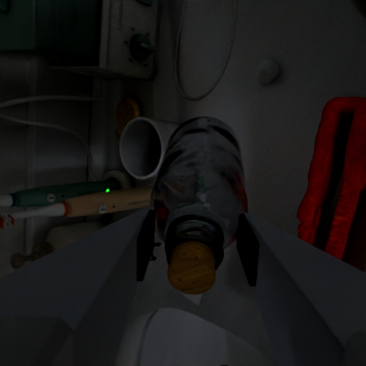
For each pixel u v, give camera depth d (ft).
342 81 1.174
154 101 1.671
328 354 0.167
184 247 0.359
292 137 1.292
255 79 1.358
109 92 1.849
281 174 1.329
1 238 1.758
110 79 1.756
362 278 0.232
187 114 1.564
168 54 1.597
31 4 1.129
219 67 1.447
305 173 1.275
